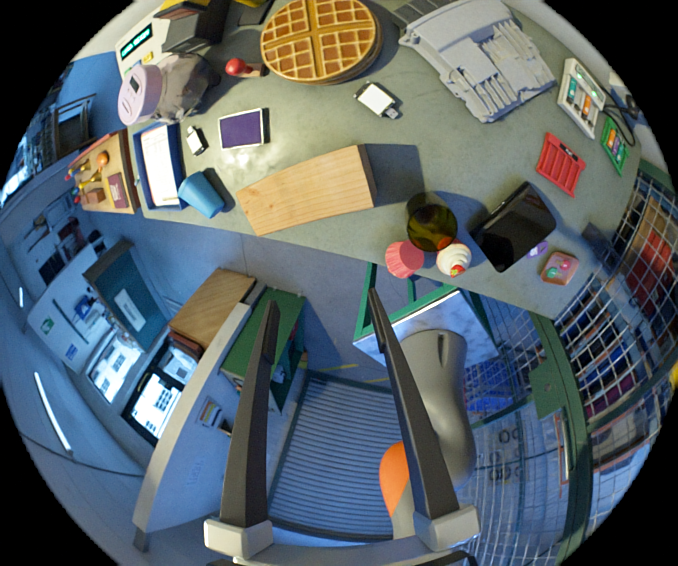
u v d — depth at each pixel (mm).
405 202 332
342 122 262
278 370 1894
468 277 397
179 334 1335
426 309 502
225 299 1619
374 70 194
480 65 123
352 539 1209
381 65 185
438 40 114
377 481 1878
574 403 253
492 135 211
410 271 347
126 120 132
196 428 990
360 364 2519
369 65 183
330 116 258
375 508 1596
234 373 1258
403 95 213
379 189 327
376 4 100
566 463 163
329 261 1571
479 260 365
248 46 168
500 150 222
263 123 270
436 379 465
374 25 119
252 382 69
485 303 1491
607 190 140
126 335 2036
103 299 1557
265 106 254
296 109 256
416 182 304
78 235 2471
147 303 2462
